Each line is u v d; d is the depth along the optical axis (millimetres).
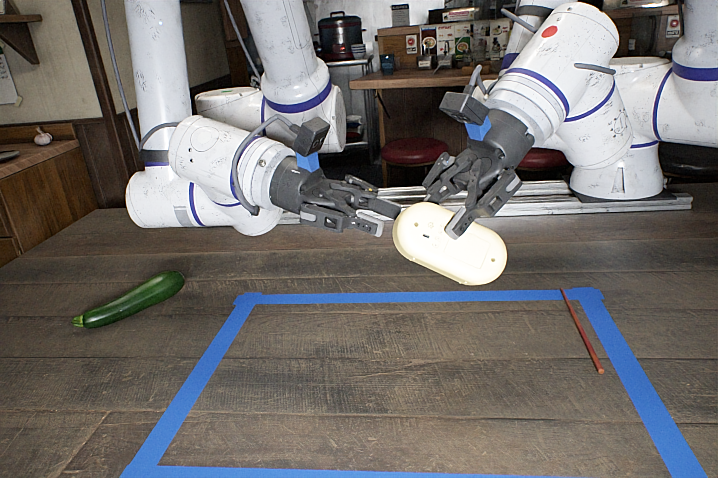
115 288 1073
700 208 1184
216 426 678
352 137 4424
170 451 645
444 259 657
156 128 834
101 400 747
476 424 641
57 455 656
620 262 985
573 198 1226
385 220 1286
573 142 763
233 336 869
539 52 664
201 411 707
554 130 675
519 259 1033
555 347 767
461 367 744
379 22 4526
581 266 984
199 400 728
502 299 901
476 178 656
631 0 2235
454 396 690
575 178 1250
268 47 1059
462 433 630
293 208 725
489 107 700
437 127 2722
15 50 1786
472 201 645
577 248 1054
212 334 881
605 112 717
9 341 918
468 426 639
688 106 1011
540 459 585
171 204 871
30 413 735
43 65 1880
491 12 6419
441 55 2535
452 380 720
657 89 1059
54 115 1952
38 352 878
